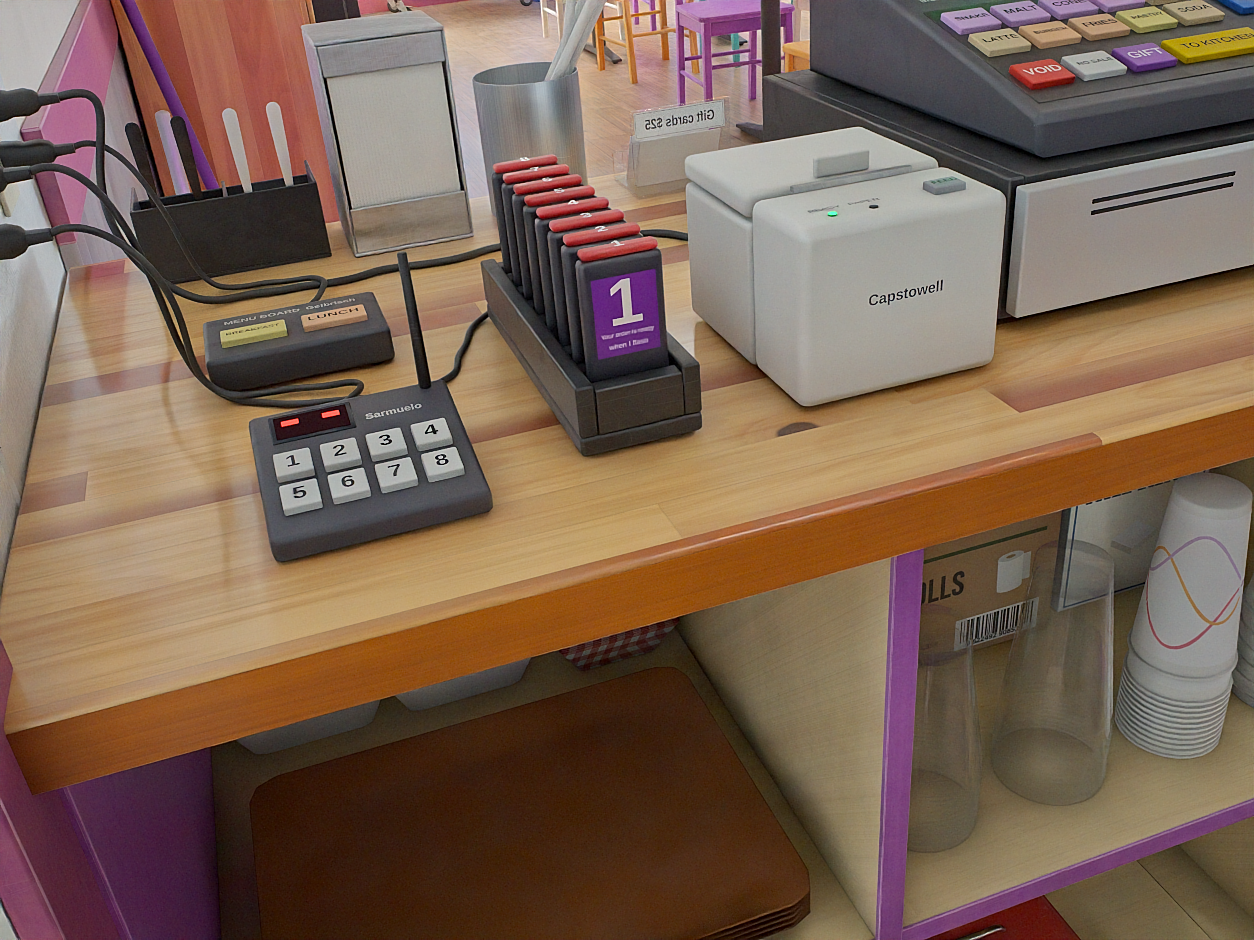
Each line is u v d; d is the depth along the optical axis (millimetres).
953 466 687
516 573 625
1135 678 1053
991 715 1119
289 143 2419
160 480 742
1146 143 846
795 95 1070
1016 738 1091
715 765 1048
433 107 1051
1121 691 1079
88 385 878
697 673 1203
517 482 708
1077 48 882
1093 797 1023
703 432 745
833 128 1016
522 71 1158
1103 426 715
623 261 687
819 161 767
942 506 681
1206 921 1346
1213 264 870
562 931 910
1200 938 1328
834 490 673
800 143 849
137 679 570
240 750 1153
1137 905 1372
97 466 765
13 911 545
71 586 645
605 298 694
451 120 1072
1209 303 859
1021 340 828
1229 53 874
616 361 715
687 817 1001
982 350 776
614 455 728
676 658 1226
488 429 770
